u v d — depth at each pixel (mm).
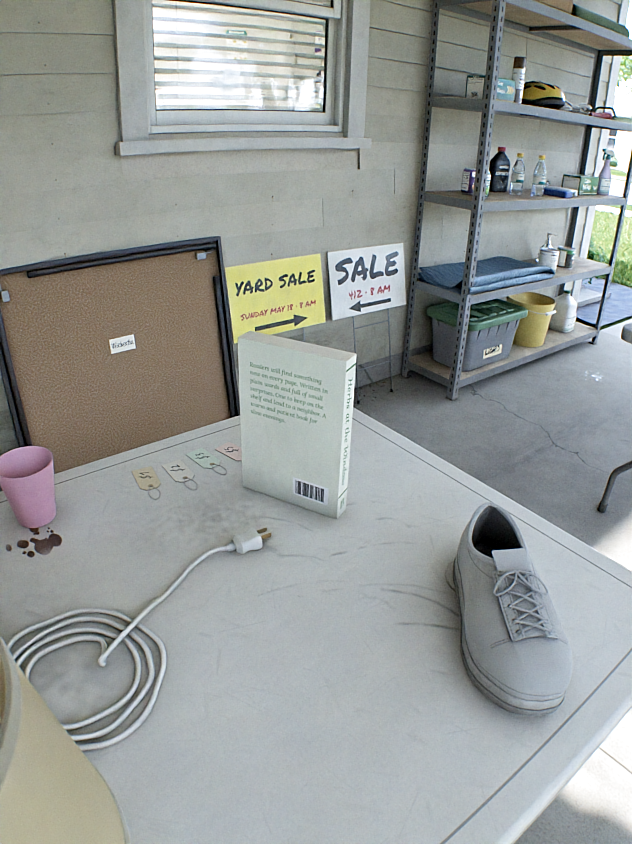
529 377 3070
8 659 207
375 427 1023
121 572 687
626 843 1011
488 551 692
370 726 514
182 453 931
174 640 599
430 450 2377
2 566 682
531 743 494
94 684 542
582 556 727
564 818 1065
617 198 3070
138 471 879
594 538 1883
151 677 549
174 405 2141
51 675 547
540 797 448
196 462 908
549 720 515
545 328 3161
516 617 533
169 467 892
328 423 729
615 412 2730
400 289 2727
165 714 518
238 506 813
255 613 638
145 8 1597
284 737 502
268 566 707
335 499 777
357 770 474
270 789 457
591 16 2458
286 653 590
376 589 676
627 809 1072
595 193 3095
